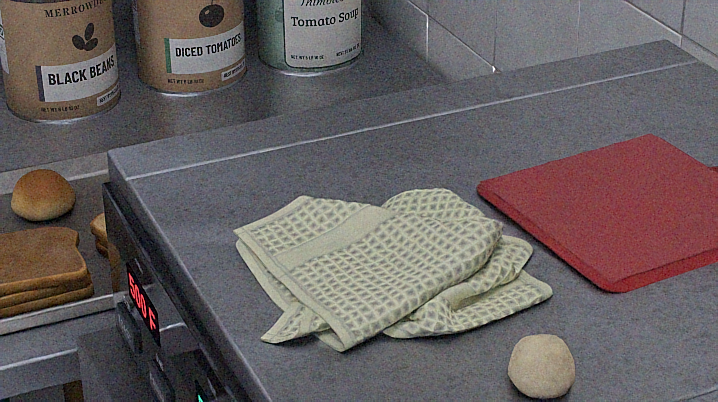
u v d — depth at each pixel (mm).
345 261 1090
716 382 989
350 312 1029
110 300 1612
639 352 1019
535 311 1064
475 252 1061
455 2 2100
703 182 1209
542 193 1197
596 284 1088
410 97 1373
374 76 2144
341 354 1021
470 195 1212
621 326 1047
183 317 1100
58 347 1564
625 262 1105
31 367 1548
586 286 1092
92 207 1818
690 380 991
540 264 1119
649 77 1405
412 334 1031
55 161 1870
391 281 1055
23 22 1954
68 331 1589
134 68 2176
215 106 2063
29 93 2006
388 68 2167
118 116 2039
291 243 1119
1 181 1848
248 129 1320
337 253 1100
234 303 1077
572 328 1045
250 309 1070
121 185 1261
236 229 1139
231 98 2085
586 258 1110
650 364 1007
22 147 1961
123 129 2004
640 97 1368
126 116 2039
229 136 1308
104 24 2002
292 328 1042
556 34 1856
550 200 1186
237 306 1074
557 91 1381
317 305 1046
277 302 1073
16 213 1781
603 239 1133
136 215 1231
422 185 1227
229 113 2043
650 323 1050
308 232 1128
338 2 2108
